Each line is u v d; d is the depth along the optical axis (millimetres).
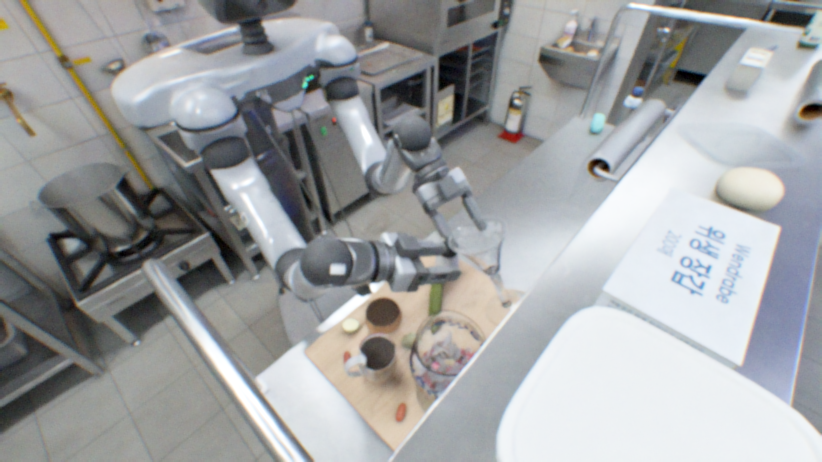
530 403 189
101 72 1702
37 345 1655
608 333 217
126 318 1981
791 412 182
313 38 995
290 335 1596
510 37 2917
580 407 187
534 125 3198
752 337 393
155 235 1869
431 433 330
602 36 2463
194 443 1537
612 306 370
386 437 735
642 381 196
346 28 2557
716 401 188
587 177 1379
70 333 1709
